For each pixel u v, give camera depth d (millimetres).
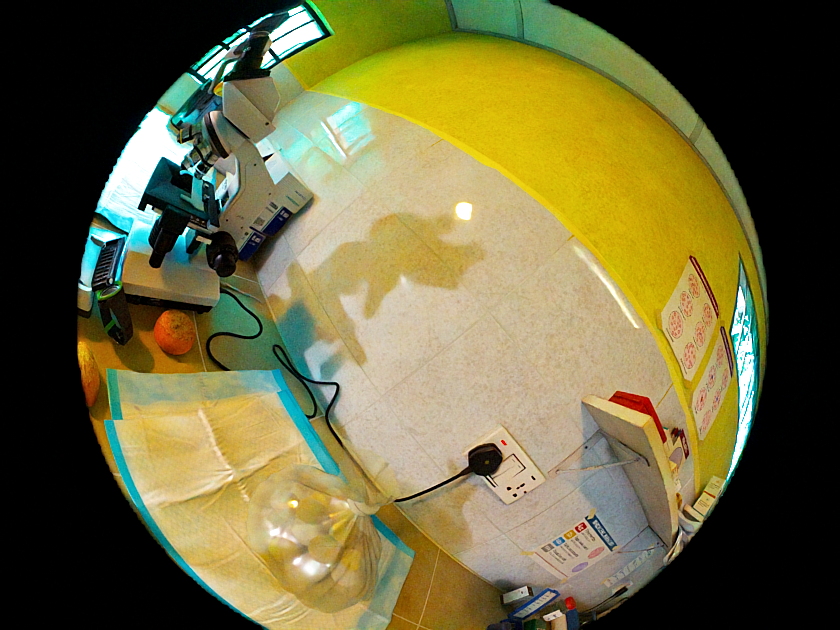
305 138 572
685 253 277
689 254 268
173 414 132
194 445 135
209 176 457
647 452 149
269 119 141
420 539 306
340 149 509
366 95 564
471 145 427
